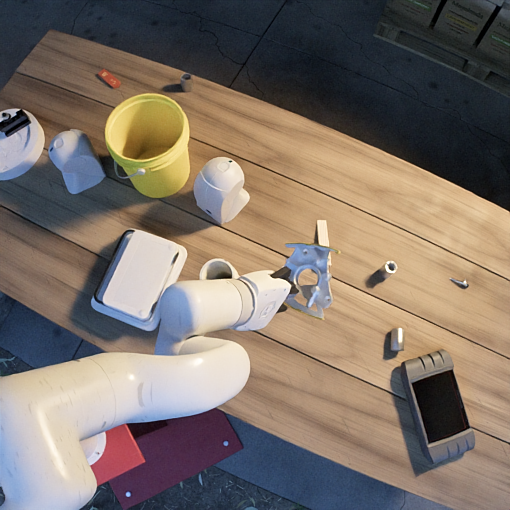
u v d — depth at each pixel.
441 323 0.983
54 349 1.716
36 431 0.352
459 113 2.116
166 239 1.024
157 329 0.962
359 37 2.242
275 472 1.607
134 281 0.922
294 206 1.057
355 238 1.038
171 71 1.169
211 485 1.587
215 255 1.016
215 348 0.535
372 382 0.940
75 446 0.376
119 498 1.545
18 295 0.974
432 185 1.087
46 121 1.115
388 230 1.047
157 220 1.037
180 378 0.482
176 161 0.930
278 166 1.087
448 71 2.199
